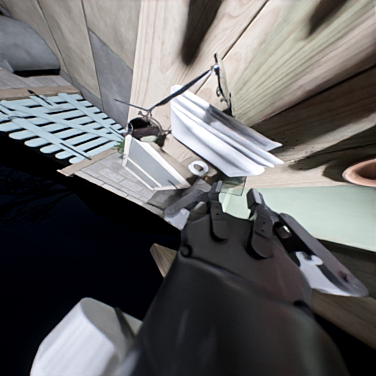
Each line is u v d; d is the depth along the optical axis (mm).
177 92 84
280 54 111
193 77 159
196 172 382
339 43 93
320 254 66
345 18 84
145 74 184
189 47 134
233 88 150
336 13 84
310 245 71
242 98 156
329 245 203
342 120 132
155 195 1399
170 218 93
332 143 157
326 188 242
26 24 872
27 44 881
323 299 149
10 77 1005
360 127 131
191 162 370
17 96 998
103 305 64
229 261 61
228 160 193
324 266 61
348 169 160
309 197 249
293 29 97
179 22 120
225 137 164
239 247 68
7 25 799
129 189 1339
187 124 172
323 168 194
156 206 1020
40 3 723
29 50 901
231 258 62
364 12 80
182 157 367
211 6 104
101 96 1254
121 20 628
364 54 93
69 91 1252
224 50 124
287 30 98
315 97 126
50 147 1051
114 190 1211
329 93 119
